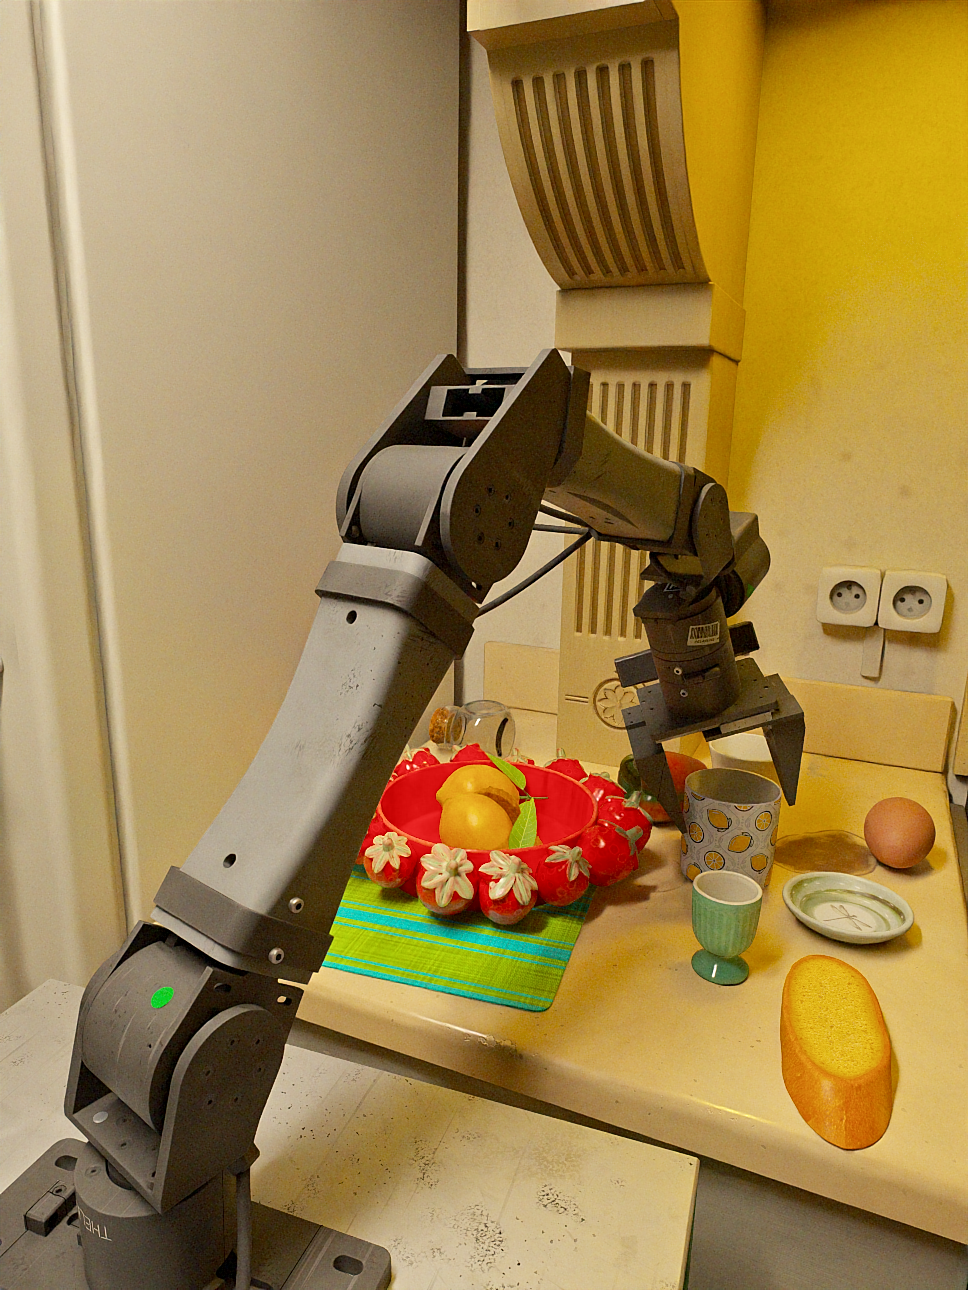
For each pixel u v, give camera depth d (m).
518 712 1.207
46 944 0.662
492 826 0.729
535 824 0.741
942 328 0.934
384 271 0.932
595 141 0.697
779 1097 0.514
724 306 0.882
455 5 1.003
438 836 0.816
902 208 0.925
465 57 1.075
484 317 1.138
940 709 0.996
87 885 0.657
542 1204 0.425
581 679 1.009
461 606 0.419
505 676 1.215
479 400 0.469
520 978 0.618
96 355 0.609
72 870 0.644
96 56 0.582
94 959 0.672
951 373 0.939
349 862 0.388
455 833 0.732
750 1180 0.520
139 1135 0.363
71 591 0.613
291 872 0.363
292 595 0.849
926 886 0.759
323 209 0.824
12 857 0.656
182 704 0.727
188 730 0.738
